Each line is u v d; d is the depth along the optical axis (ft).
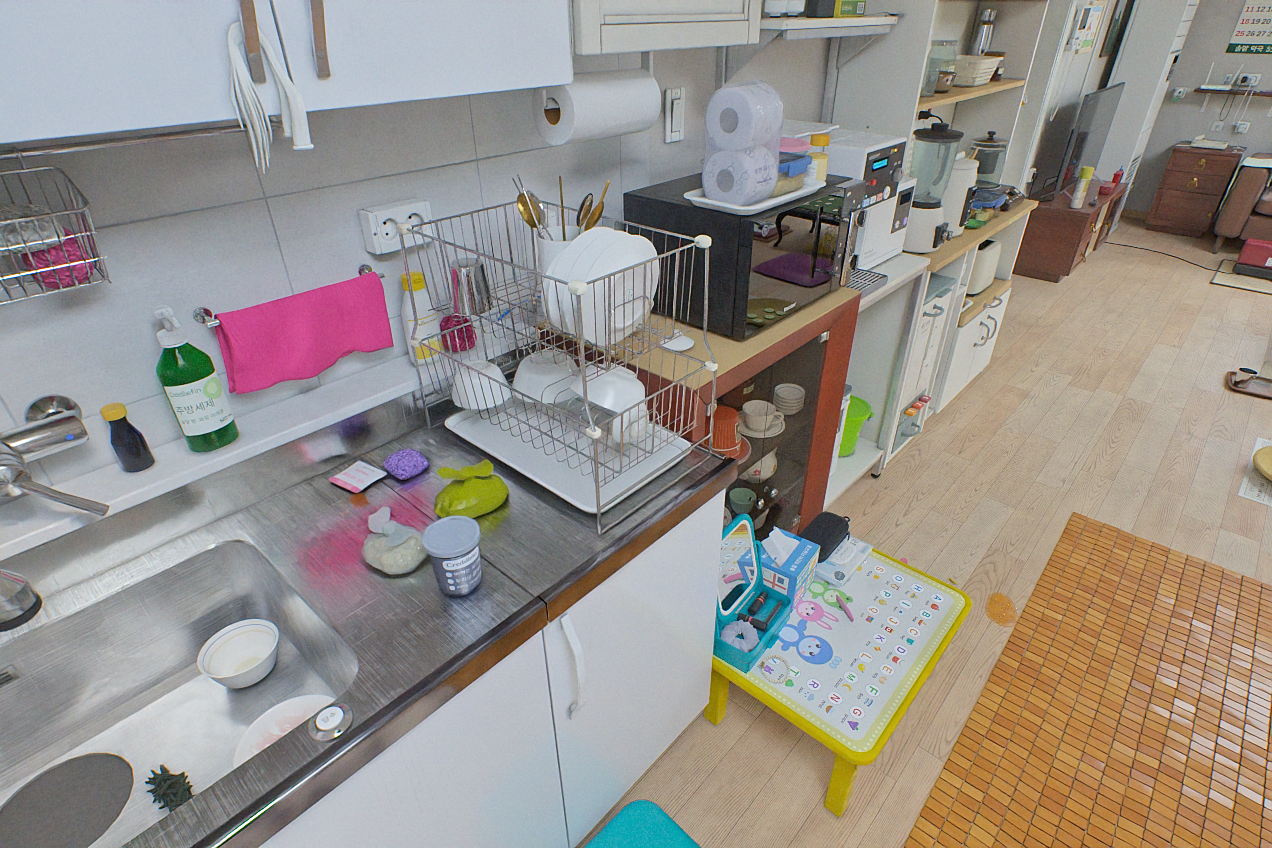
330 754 2.385
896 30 6.488
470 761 3.070
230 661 3.450
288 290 3.678
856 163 5.180
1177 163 16.568
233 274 3.447
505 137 4.352
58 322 2.989
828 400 5.788
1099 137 14.741
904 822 4.897
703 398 4.216
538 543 3.344
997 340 11.882
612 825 4.314
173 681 3.385
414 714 2.598
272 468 3.624
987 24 8.706
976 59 8.509
